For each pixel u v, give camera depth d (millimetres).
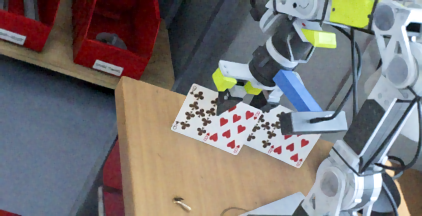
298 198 1722
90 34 3304
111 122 3329
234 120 1732
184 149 1711
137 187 1580
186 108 1720
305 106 1613
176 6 3664
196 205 1610
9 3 3235
